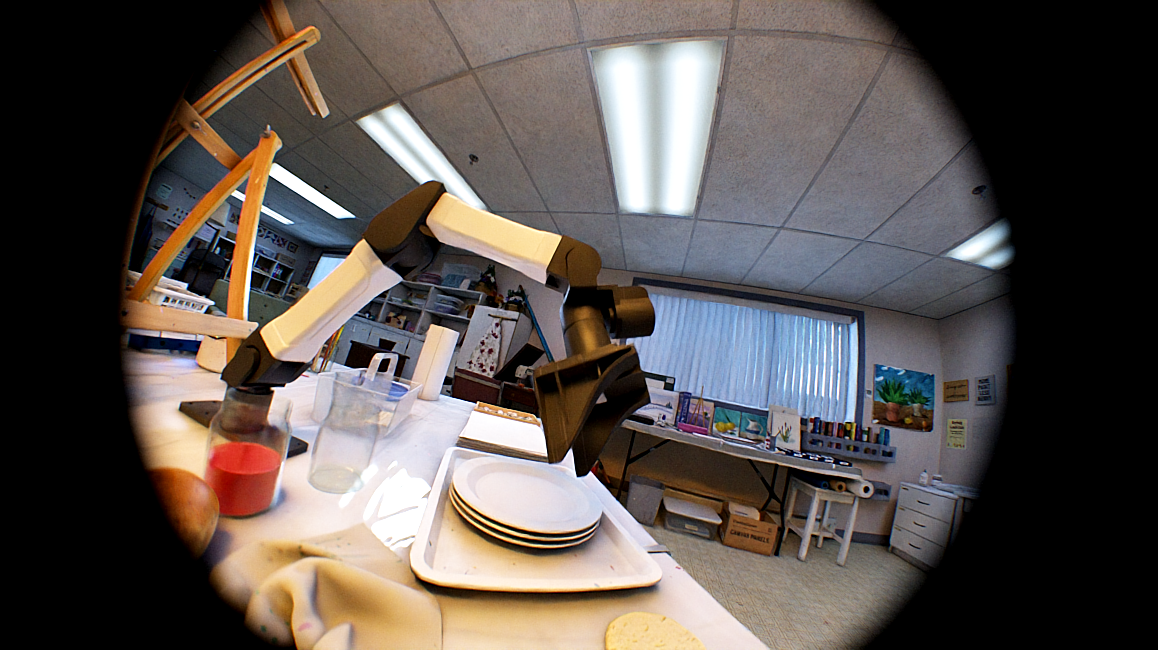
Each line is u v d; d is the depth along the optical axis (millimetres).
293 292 4289
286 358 283
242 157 2126
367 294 328
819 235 1567
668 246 2291
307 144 1856
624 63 970
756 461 2075
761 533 1468
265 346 268
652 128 1256
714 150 1266
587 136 1410
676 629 170
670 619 183
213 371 389
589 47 932
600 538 319
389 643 113
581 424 216
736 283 2564
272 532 156
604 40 890
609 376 227
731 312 2568
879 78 636
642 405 300
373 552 188
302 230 4388
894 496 1582
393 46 1012
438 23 899
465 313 3435
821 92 794
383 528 227
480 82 1190
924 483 1357
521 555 249
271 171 2376
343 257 4881
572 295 360
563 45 946
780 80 823
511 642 144
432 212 328
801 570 1216
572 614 185
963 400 1414
